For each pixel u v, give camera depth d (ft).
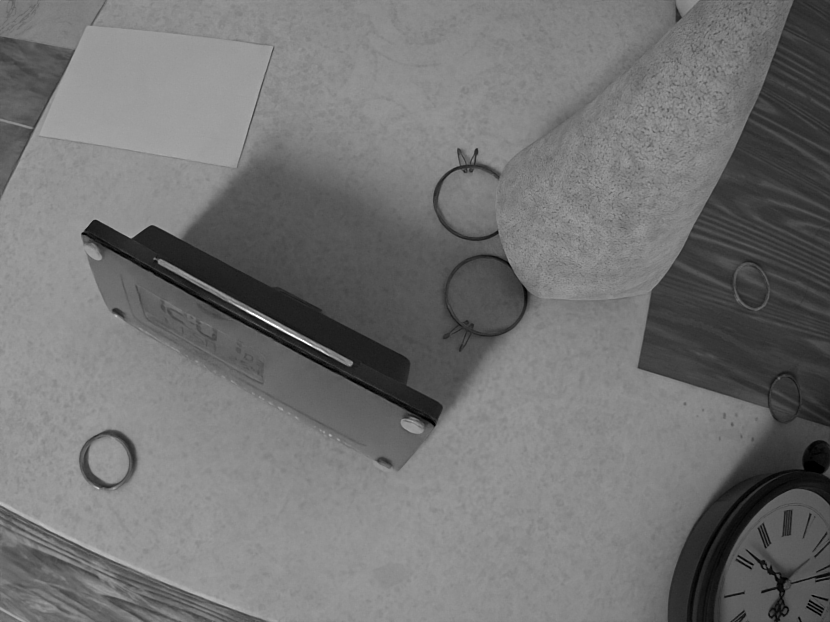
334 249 1.177
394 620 0.984
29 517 1.052
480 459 1.060
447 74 1.280
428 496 1.046
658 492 1.026
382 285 1.155
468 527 1.027
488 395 1.092
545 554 1.006
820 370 1.065
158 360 1.127
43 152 1.258
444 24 1.318
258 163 1.232
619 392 1.083
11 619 3.167
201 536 1.035
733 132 0.702
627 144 0.793
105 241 0.915
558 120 1.244
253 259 1.176
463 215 1.189
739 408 1.060
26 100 4.170
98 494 1.058
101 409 1.103
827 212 1.167
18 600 3.206
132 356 1.130
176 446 1.082
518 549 1.012
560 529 1.018
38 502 1.054
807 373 1.066
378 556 1.019
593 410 1.076
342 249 1.177
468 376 1.103
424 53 1.296
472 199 1.198
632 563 0.990
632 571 0.986
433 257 1.167
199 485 1.061
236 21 1.334
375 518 1.038
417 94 1.267
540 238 1.010
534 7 1.330
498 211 1.085
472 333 1.125
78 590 3.233
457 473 1.055
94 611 3.197
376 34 1.313
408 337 1.126
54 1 4.430
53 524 1.042
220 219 1.201
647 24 1.317
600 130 0.832
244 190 1.216
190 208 1.209
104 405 1.105
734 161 1.206
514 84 1.270
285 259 1.174
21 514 1.056
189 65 1.301
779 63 1.285
